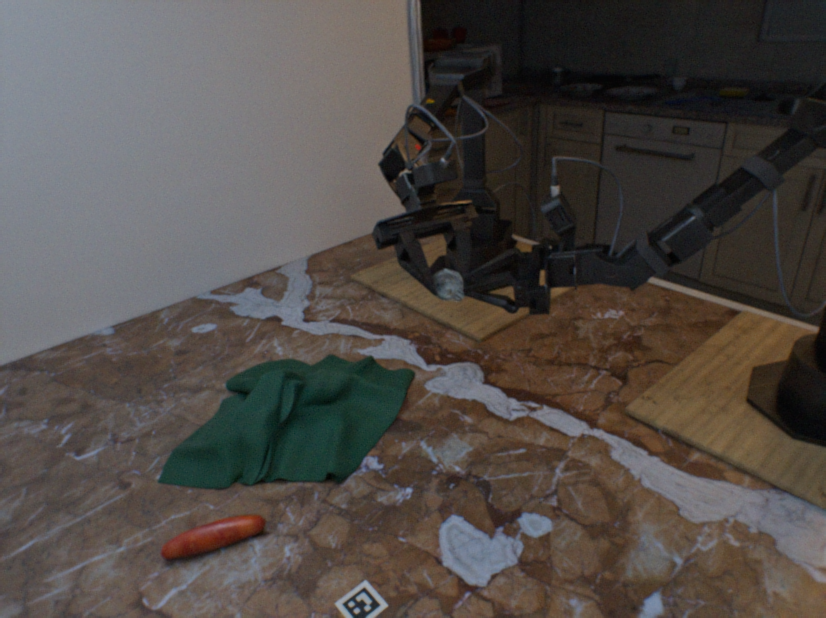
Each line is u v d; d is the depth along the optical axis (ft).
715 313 3.611
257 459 2.602
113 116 3.543
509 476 2.515
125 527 2.396
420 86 4.937
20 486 2.643
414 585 2.083
